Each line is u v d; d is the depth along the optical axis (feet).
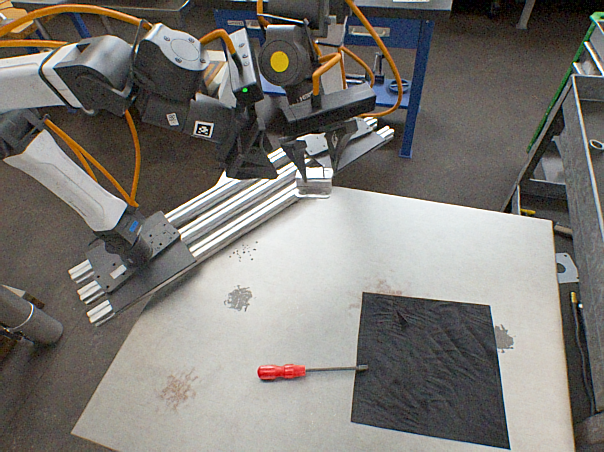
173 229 2.897
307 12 1.633
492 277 2.609
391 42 5.642
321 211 3.085
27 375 5.345
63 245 6.725
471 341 2.354
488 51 9.397
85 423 2.247
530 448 1.996
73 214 7.163
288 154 2.051
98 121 8.920
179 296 2.714
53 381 5.264
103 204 2.266
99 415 2.268
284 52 1.511
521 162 7.054
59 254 6.610
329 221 3.016
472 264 2.682
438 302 2.526
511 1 10.868
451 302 2.519
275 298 2.644
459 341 2.360
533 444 2.006
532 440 2.017
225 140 1.665
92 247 6.645
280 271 2.773
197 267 2.852
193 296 2.705
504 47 9.449
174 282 2.788
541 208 4.448
